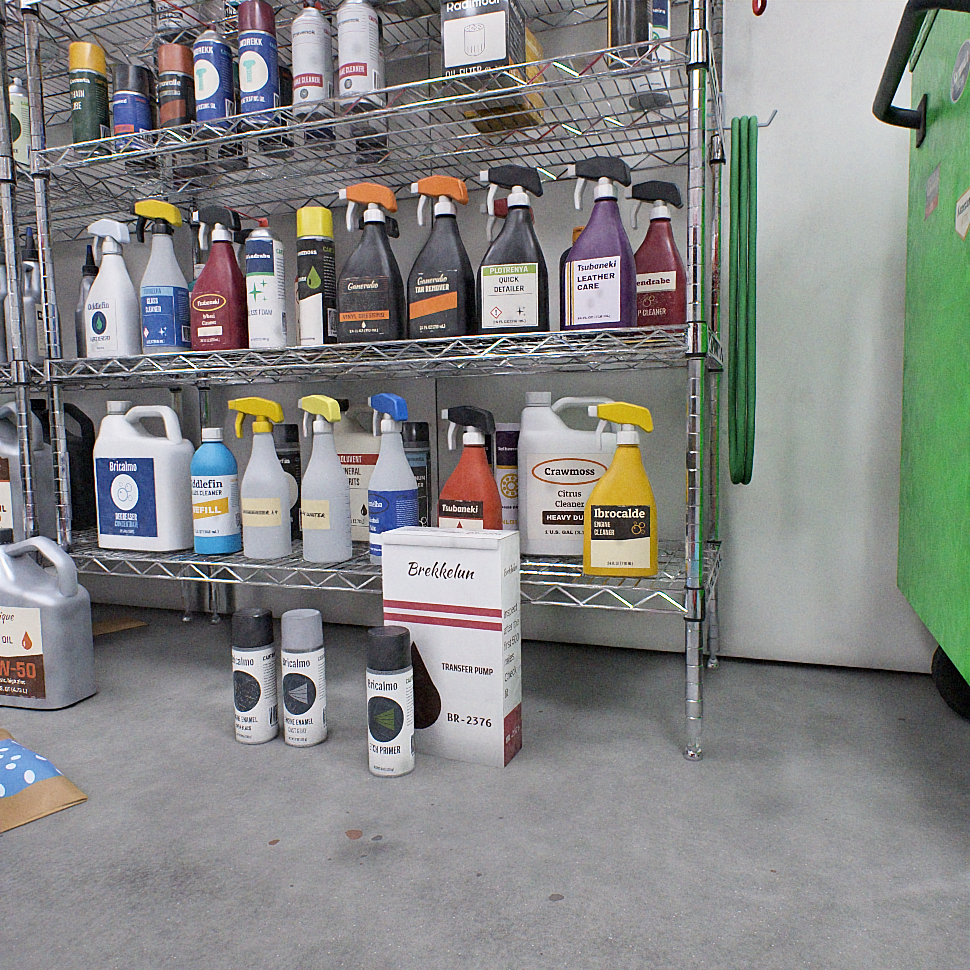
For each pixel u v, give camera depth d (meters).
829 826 0.940
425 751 1.160
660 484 1.580
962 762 1.104
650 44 1.055
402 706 1.085
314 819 0.978
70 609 1.375
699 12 1.032
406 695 1.089
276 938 0.754
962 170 0.925
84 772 1.121
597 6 1.540
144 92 1.447
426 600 1.137
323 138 1.416
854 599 1.474
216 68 1.345
